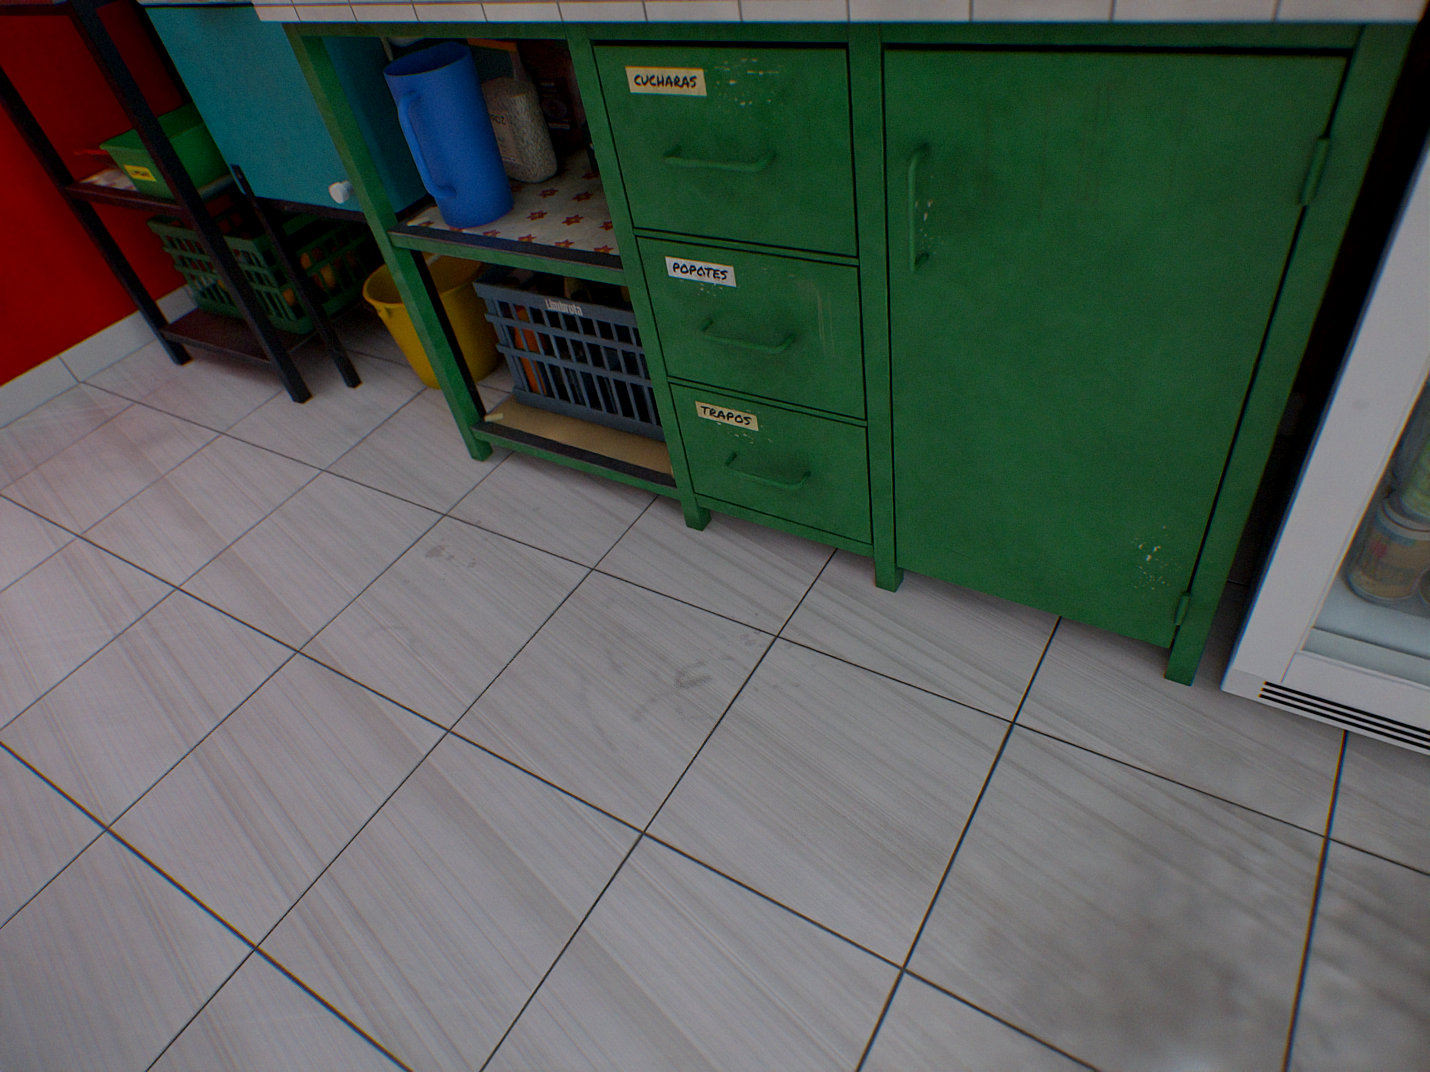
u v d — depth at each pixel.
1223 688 1.089
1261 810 1.015
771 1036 0.930
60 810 1.289
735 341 1.108
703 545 1.464
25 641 1.564
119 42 2.070
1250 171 0.729
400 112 1.195
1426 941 0.896
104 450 1.979
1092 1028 0.889
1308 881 0.953
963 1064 0.885
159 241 2.267
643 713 1.246
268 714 1.355
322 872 1.153
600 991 0.990
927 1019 0.918
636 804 1.147
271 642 1.465
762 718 1.209
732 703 1.237
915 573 1.348
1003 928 0.969
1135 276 0.832
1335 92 0.667
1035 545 1.116
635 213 1.105
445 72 1.214
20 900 1.193
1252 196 0.740
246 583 1.580
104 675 1.472
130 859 1.210
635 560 1.464
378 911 1.099
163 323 2.137
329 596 1.521
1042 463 1.027
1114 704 1.139
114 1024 1.052
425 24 1.084
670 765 1.179
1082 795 1.061
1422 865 0.947
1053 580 1.140
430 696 1.329
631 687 1.281
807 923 1.007
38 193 2.039
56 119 2.022
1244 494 0.922
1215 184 0.748
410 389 1.954
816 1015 0.938
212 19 1.401
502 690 1.315
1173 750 1.082
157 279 2.291
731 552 1.442
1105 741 1.105
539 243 1.283
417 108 1.238
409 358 1.894
